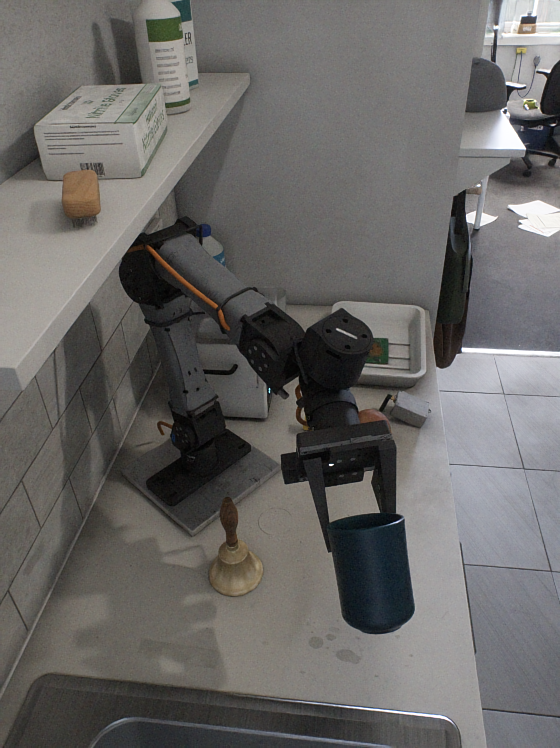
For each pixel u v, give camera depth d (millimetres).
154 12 909
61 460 928
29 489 838
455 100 1240
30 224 646
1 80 743
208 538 981
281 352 720
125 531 997
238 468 1085
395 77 1228
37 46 819
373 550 581
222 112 1030
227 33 1216
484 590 1904
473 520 2123
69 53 908
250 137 1331
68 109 772
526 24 5042
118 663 820
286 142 1328
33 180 757
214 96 1090
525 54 5147
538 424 2510
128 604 890
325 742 736
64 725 756
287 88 1263
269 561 943
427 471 1086
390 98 1252
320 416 682
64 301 512
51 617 877
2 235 625
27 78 799
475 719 751
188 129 923
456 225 1573
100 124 715
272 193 1400
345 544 590
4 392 767
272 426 1193
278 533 985
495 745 1550
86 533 996
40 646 842
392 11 1161
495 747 1546
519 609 1849
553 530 2081
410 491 1049
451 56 1194
